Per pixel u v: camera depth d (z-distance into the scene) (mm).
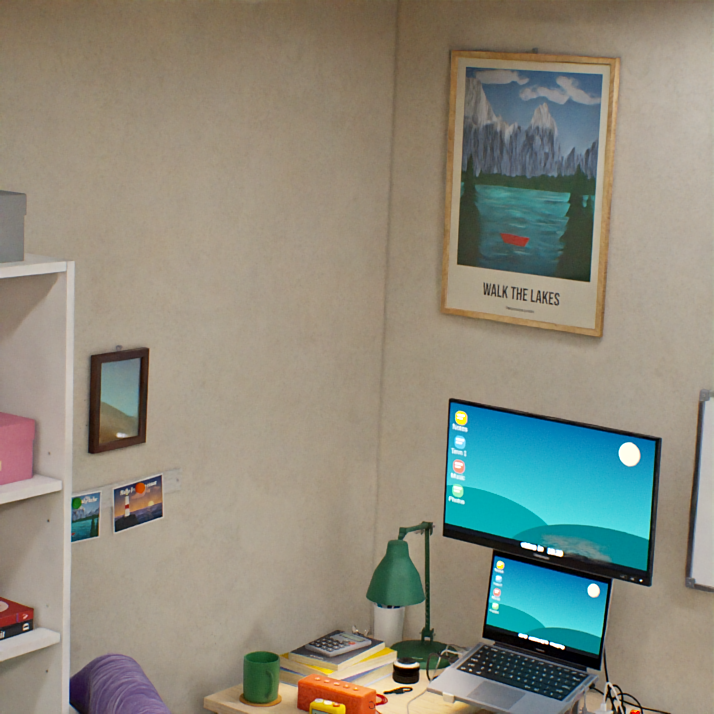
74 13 3583
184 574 4079
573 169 4126
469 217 4320
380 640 4313
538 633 4091
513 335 4293
